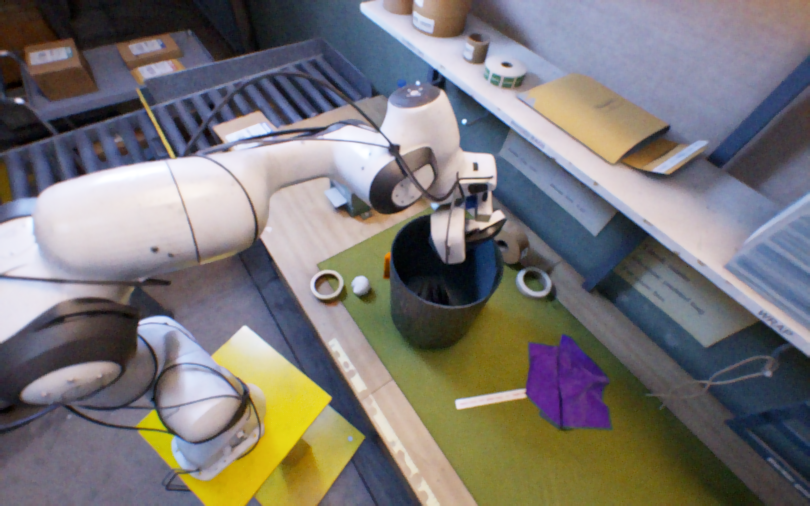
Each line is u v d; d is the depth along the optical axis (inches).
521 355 39.17
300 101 63.58
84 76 60.14
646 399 37.50
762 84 25.24
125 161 72.43
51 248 11.44
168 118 59.71
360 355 37.86
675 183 26.23
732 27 25.19
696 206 25.00
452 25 35.46
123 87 63.87
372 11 38.44
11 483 57.46
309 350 73.33
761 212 25.17
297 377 38.20
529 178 46.67
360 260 44.56
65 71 58.35
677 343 39.93
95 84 62.63
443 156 19.88
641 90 31.60
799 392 32.11
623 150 26.27
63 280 11.76
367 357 37.79
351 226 47.56
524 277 45.01
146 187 12.45
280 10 88.48
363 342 38.68
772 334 31.79
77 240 11.49
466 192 22.34
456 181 20.70
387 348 38.46
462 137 54.04
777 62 24.18
